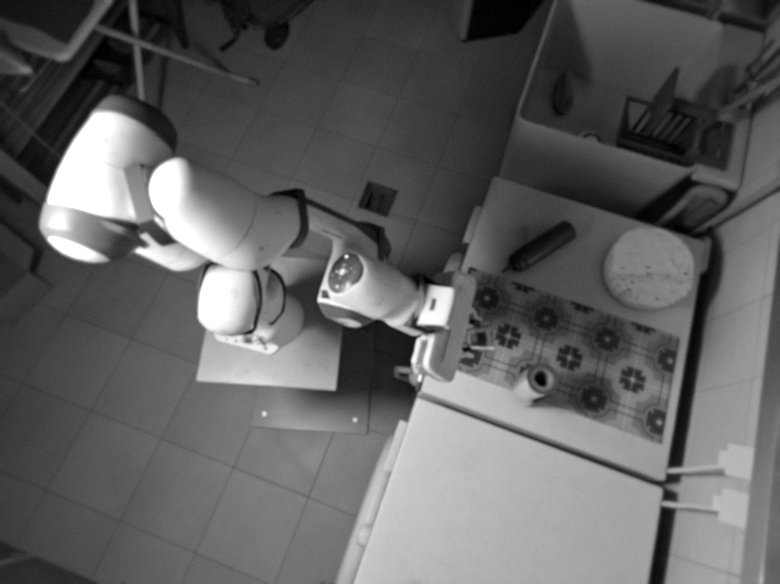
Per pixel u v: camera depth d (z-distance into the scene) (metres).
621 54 1.644
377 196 2.359
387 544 1.023
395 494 1.055
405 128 2.381
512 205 1.287
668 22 1.506
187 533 1.794
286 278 1.299
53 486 1.842
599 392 1.128
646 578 1.008
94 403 1.942
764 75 1.374
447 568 1.010
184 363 1.997
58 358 1.999
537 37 2.575
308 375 1.216
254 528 1.801
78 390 1.958
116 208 0.597
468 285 0.915
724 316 1.157
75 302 2.077
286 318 1.161
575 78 1.774
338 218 0.807
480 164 2.318
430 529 1.033
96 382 1.969
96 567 1.758
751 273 1.112
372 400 1.956
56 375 1.976
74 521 1.804
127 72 2.473
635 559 1.019
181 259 0.800
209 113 2.398
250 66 2.494
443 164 2.317
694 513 1.021
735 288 1.153
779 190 1.117
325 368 1.222
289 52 2.526
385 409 1.945
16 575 1.458
